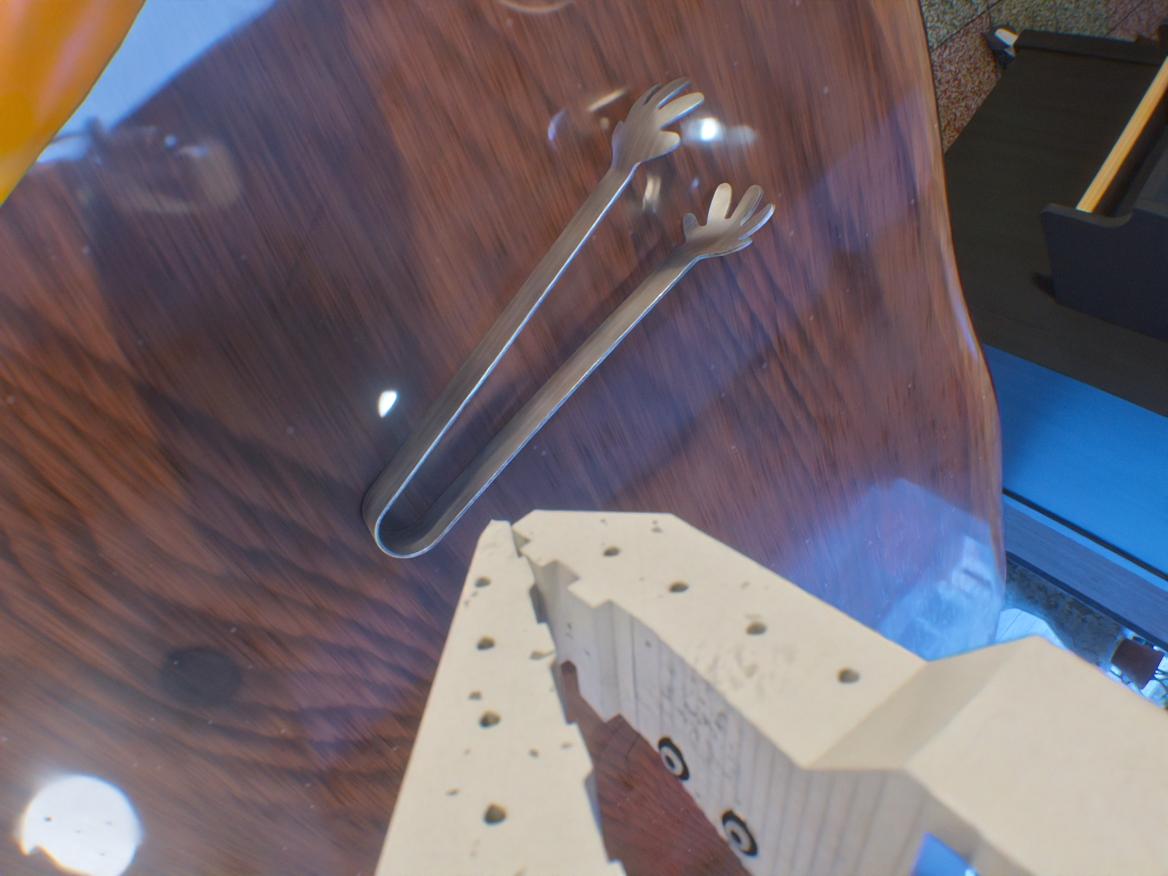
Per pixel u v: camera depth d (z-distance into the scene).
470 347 0.215
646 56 0.207
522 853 0.053
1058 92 1.260
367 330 0.195
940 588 0.482
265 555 0.204
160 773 0.212
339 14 0.159
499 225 0.204
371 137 0.175
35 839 0.195
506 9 0.180
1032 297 1.105
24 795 0.188
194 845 0.230
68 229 0.146
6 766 0.182
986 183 1.260
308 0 0.154
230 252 0.168
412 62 0.173
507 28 0.182
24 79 0.102
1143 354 0.959
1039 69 1.312
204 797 0.224
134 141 0.147
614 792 0.357
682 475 0.287
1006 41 1.403
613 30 0.198
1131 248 0.856
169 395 0.173
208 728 0.215
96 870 0.211
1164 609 1.912
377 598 0.232
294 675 0.226
